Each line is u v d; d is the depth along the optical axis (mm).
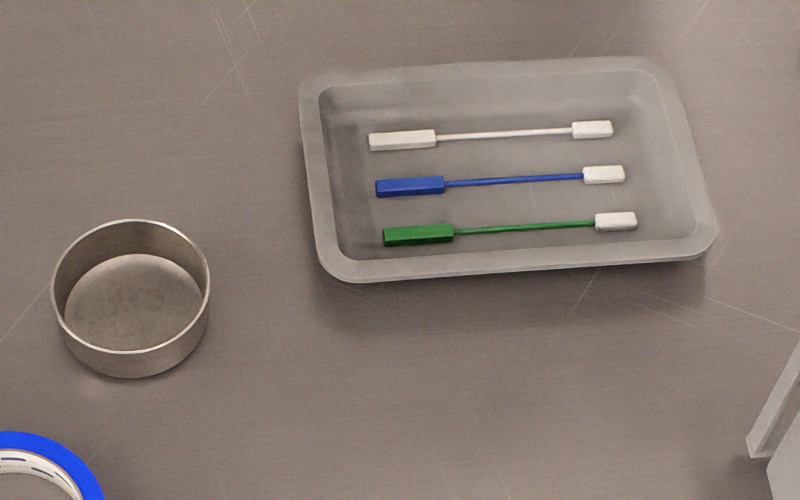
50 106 805
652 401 747
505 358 752
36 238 768
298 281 765
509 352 754
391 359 749
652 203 795
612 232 785
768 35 856
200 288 752
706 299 774
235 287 762
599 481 726
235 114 808
